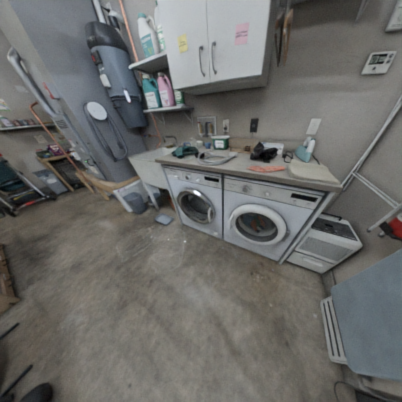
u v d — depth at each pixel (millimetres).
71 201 2035
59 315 783
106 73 1002
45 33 788
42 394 482
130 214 1695
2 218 1691
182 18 616
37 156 2130
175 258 1135
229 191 833
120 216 1664
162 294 895
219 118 1136
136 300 864
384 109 663
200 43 652
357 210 803
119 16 920
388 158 656
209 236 1341
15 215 1695
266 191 698
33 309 803
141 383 565
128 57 1051
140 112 1285
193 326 746
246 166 711
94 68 1092
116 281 972
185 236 1349
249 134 1102
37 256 1161
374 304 440
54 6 777
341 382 517
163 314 798
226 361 625
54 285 941
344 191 987
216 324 752
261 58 587
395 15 459
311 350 641
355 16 527
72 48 931
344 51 610
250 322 755
